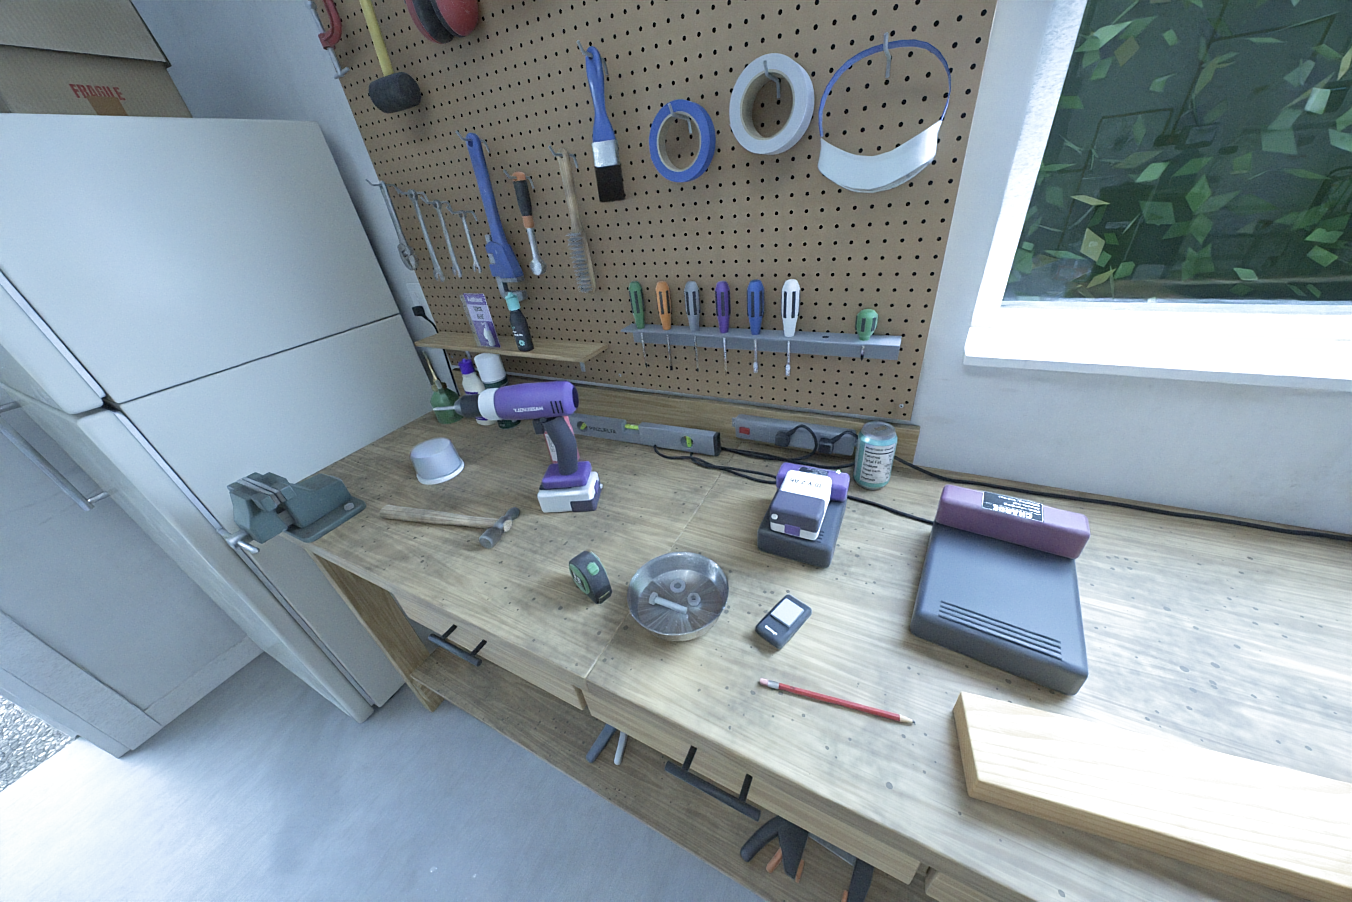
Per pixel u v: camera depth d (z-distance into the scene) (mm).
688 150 770
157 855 1247
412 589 757
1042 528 602
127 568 1441
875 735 494
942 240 673
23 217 764
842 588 664
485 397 776
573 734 1195
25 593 1273
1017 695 513
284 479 873
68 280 815
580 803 1244
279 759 1434
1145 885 376
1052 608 547
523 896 1093
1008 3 544
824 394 888
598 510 884
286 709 1578
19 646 1269
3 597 1241
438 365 1491
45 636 1317
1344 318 627
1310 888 352
